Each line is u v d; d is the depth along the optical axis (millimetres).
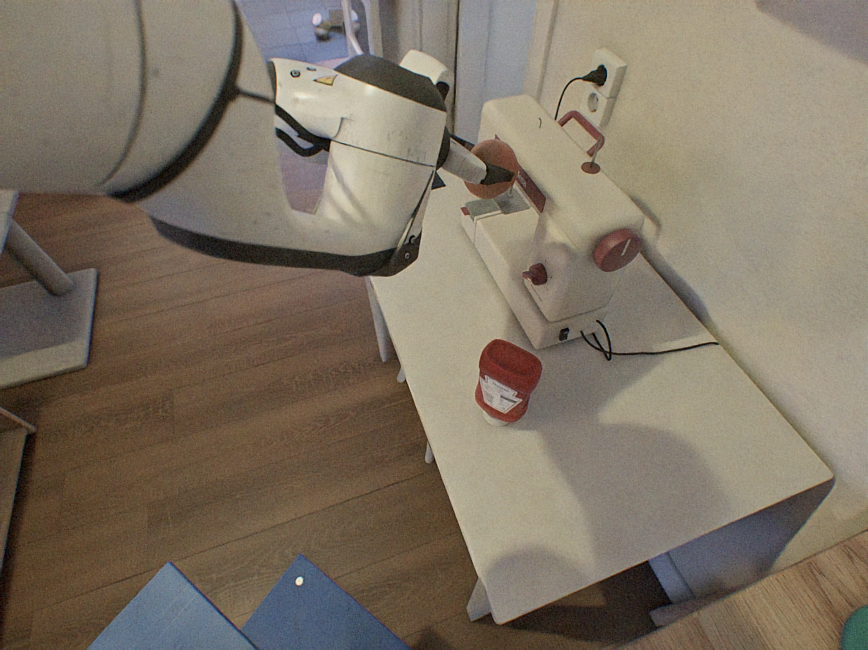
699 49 716
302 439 1475
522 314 799
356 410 1536
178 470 1413
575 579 591
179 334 1719
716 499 652
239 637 540
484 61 2018
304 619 1173
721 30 674
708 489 660
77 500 1358
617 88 898
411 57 482
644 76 835
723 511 642
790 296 684
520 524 631
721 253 779
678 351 802
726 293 792
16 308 1748
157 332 1724
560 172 652
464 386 759
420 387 757
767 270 708
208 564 1258
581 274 649
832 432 679
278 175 251
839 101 558
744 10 635
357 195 378
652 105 835
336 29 3362
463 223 970
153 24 157
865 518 666
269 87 218
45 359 1611
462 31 1881
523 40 2022
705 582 1068
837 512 706
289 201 2185
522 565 600
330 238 332
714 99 715
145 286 1861
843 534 706
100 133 157
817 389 683
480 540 618
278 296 1832
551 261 664
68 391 1574
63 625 1173
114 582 1231
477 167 531
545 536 622
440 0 1796
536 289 737
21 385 1587
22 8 126
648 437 707
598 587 1229
